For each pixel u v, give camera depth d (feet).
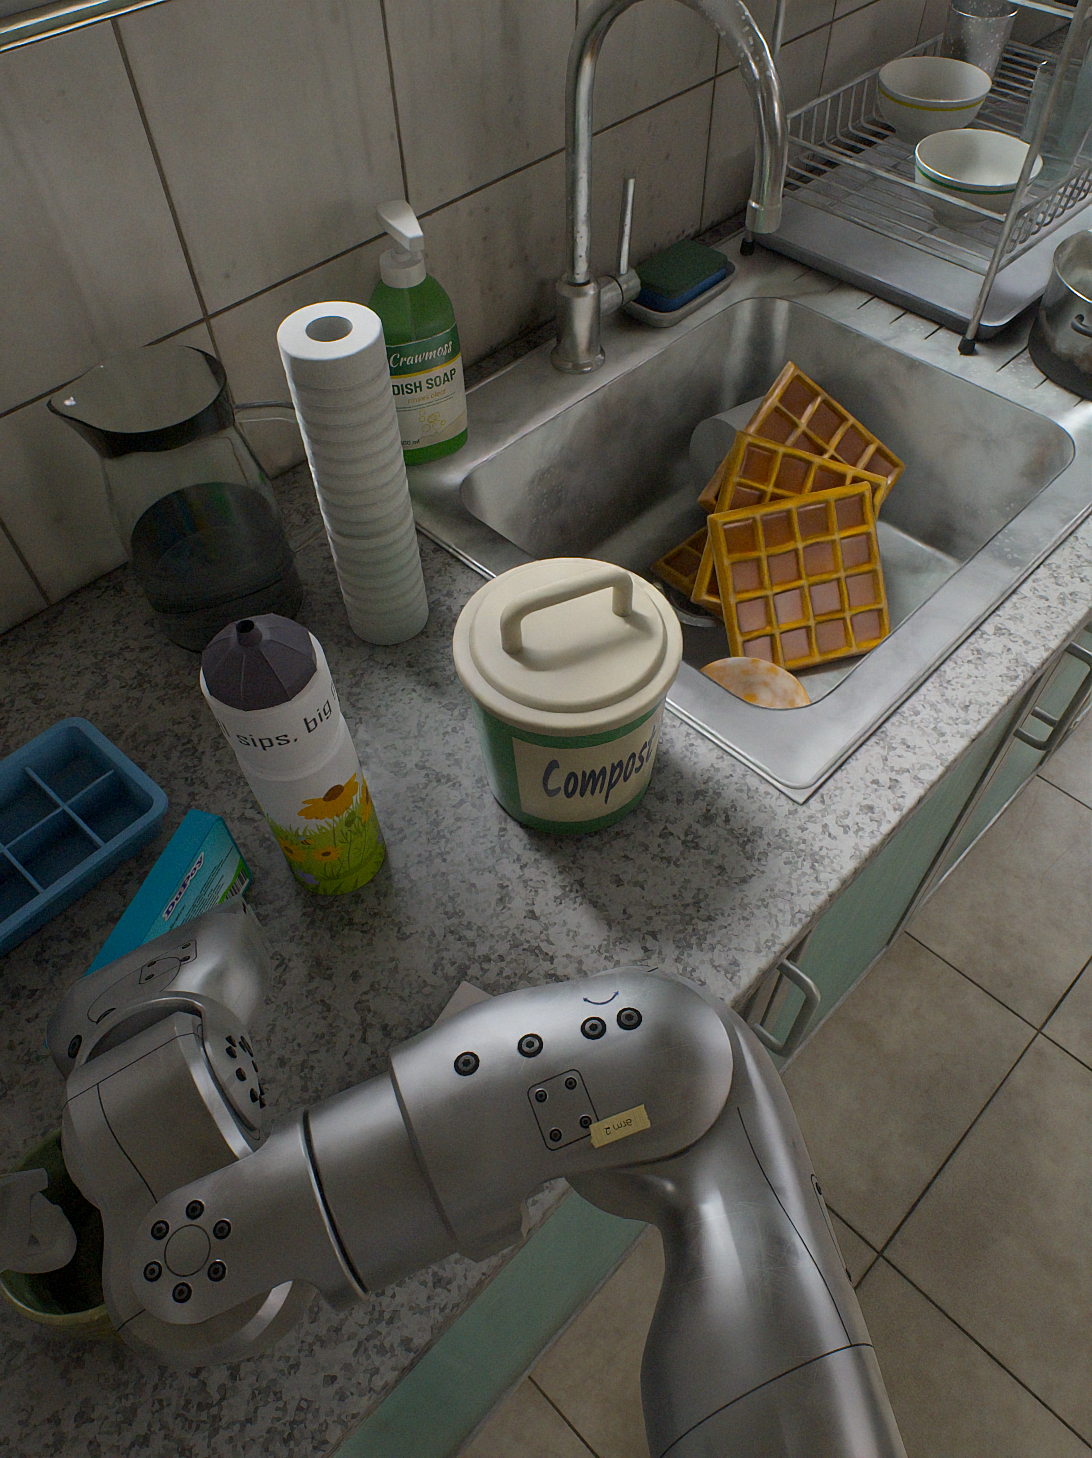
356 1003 1.977
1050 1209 4.271
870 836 2.190
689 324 3.375
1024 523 2.769
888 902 3.648
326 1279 0.946
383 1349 1.627
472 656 1.923
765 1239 0.907
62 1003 1.346
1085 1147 4.419
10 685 2.475
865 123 3.666
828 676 3.243
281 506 2.862
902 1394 3.884
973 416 3.208
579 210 2.852
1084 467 2.908
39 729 2.393
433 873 2.148
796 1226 0.922
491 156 2.844
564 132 2.988
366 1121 0.996
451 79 2.611
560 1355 3.974
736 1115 0.994
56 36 1.937
